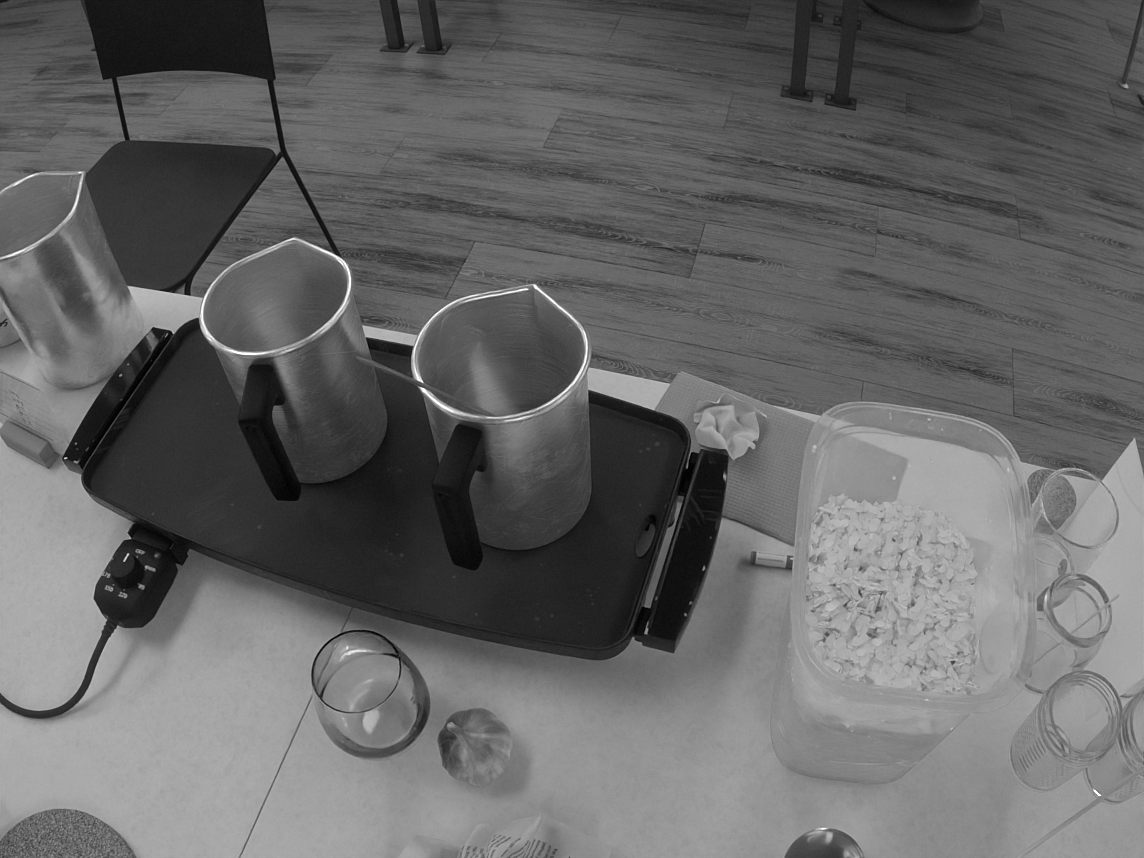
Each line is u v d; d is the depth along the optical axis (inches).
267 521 31.14
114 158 70.22
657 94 97.17
